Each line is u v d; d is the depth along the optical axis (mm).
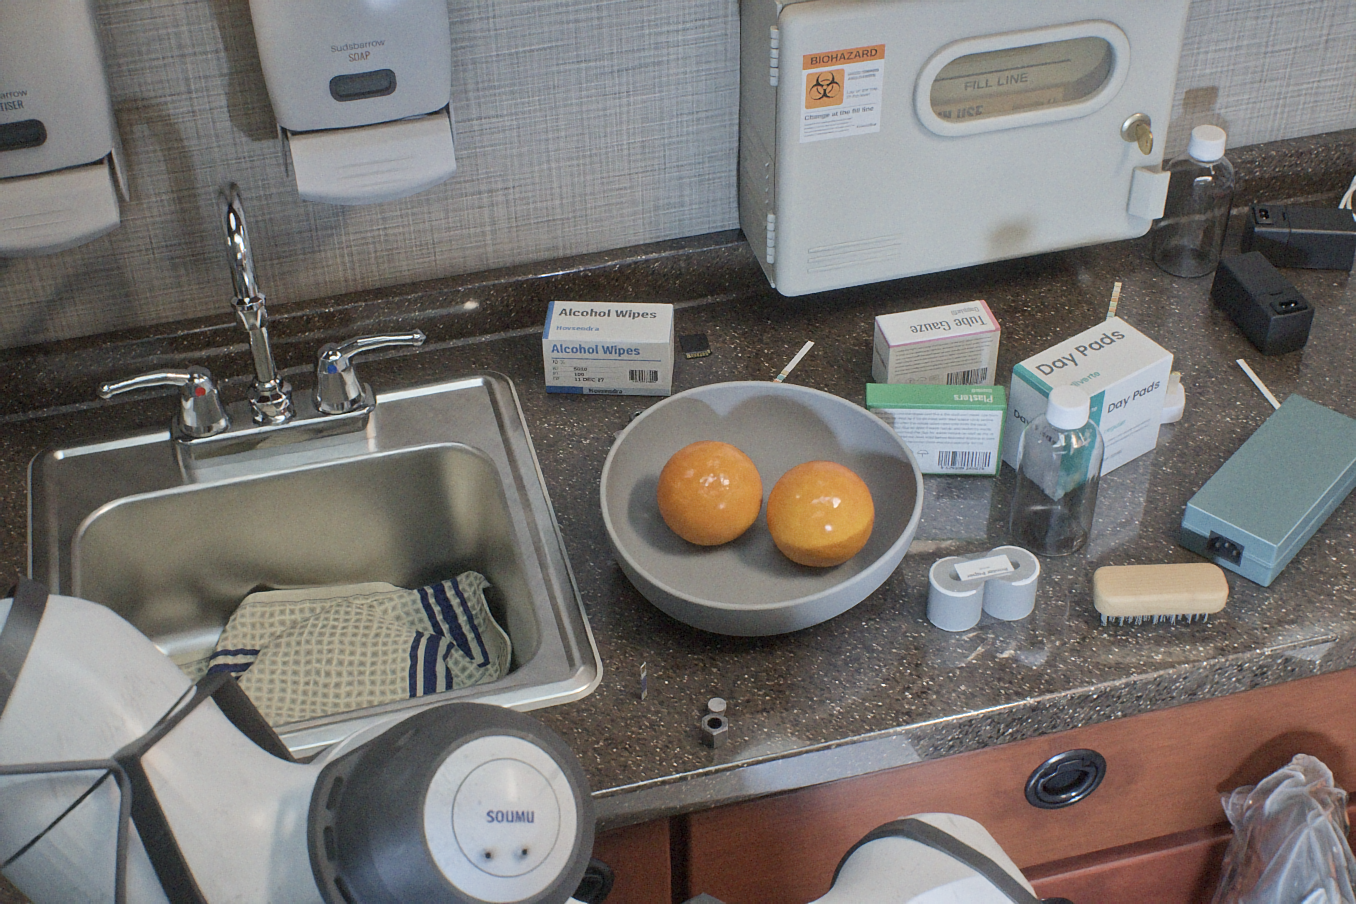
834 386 1601
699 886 1386
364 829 778
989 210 1581
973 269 1725
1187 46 1678
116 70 1441
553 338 1564
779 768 1306
